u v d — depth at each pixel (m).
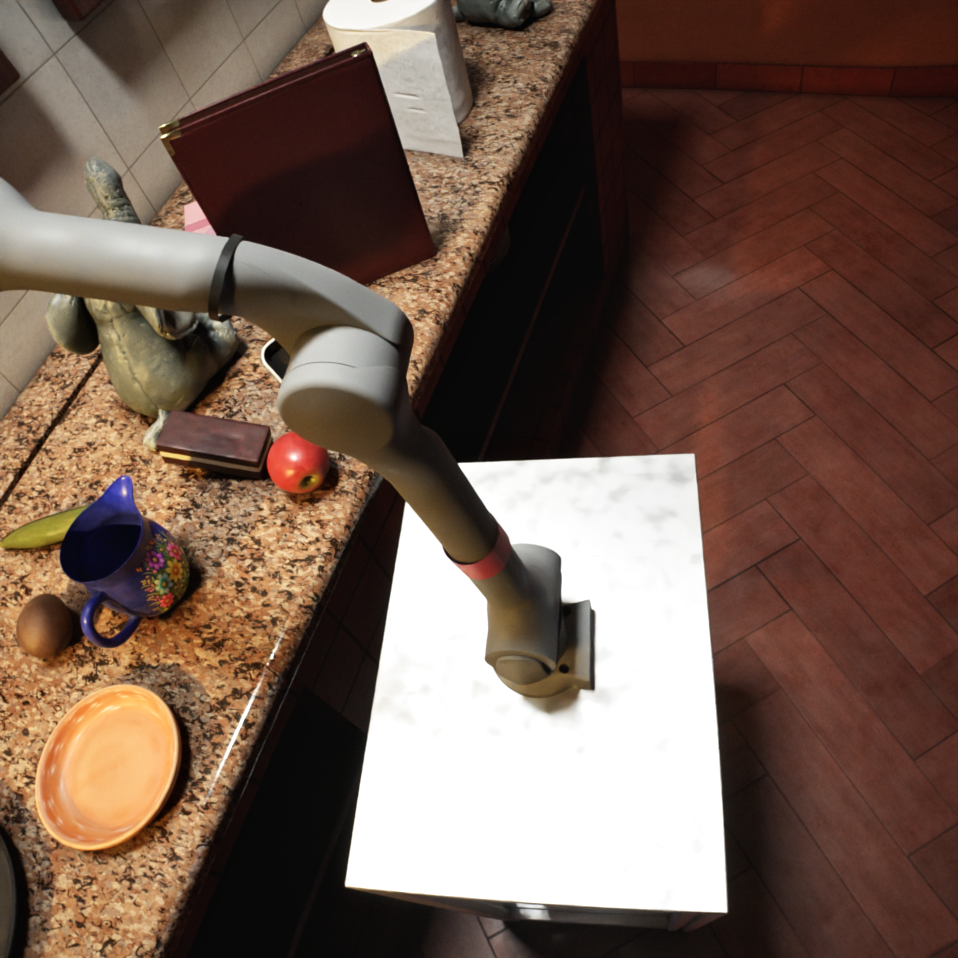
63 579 0.874
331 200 0.939
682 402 1.950
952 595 1.545
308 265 0.383
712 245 2.241
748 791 1.424
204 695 0.757
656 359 2.045
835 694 1.488
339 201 0.944
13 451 1.014
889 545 1.633
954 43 2.303
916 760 1.389
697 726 0.709
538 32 1.354
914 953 1.232
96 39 1.090
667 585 0.792
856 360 1.916
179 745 0.706
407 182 0.957
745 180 2.374
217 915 1.058
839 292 2.049
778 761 1.442
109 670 0.794
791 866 1.337
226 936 1.040
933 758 1.384
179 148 0.822
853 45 2.393
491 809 0.704
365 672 1.062
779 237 2.207
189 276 0.354
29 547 0.893
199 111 0.823
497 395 1.492
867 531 1.661
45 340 1.109
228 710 0.743
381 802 0.727
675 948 1.303
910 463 1.730
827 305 2.033
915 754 1.395
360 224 0.979
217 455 0.861
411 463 0.458
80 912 0.659
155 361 0.910
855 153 2.352
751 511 1.744
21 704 0.791
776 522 1.717
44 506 0.945
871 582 1.597
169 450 0.866
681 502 0.842
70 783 0.722
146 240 0.354
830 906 1.289
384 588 1.075
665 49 2.621
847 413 1.836
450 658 0.794
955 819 1.322
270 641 0.776
